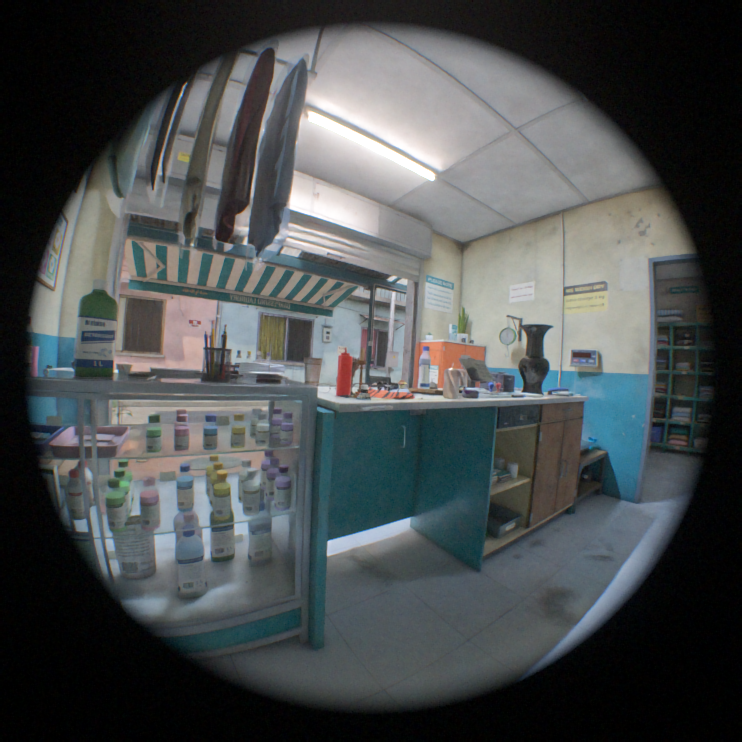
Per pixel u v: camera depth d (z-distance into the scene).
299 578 0.960
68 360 1.802
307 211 2.543
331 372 7.948
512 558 1.554
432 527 1.731
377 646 0.975
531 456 1.718
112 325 0.713
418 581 1.363
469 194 2.781
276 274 4.697
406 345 3.563
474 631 1.049
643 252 2.246
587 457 2.241
